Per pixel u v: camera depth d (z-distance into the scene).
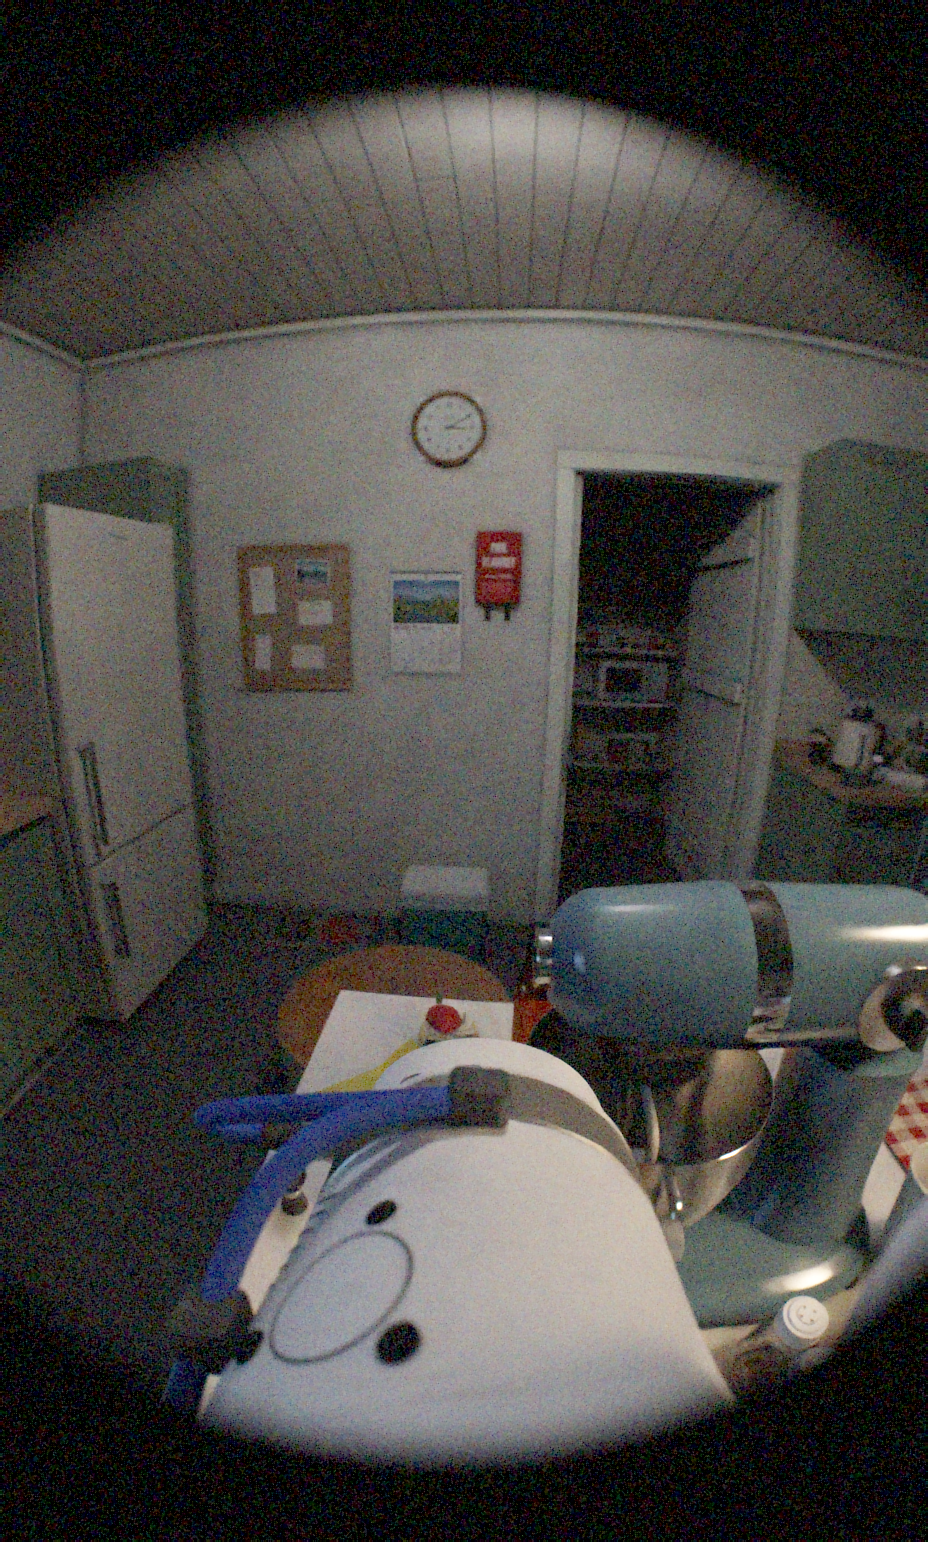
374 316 2.034
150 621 2.003
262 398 2.203
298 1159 0.088
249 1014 2.061
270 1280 0.406
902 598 1.858
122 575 1.811
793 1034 0.344
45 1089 1.591
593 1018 0.363
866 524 1.813
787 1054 0.433
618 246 1.508
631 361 2.022
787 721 2.335
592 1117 0.118
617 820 4.179
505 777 2.547
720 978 0.341
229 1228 0.079
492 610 2.358
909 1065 0.354
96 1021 1.944
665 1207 0.345
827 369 1.922
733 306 1.781
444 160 1.146
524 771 2.531
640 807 4.410
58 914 1.712
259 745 2.629
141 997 2.007
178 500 2.278
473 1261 0.065
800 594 2.159
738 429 2.046
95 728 1.739
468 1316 0.056
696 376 2.007
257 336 2.104
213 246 1.482
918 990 0.322
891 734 2.292
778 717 2.344
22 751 1.639
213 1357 0.063
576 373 2.060
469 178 1.222
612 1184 0.092
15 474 1.961
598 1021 0.363
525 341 2.044
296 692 2.541
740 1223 0.419
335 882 2.781
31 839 1.594
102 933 1.796
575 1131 0.106
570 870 3.346
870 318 1.636
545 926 0.593
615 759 4.013
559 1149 0.097
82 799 1.690
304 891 2.814
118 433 2.291
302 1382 0.051
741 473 2.080
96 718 1.741
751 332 1.898
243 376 2.182
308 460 2.261
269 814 2.719
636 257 1.559
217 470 2.305
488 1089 0.103
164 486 2.171
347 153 1.106
